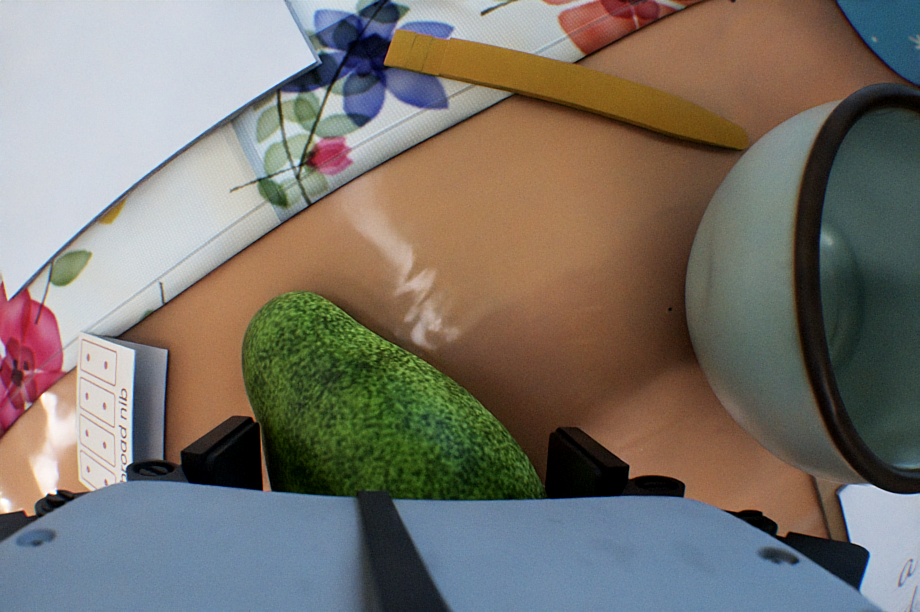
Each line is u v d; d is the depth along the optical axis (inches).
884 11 5.25
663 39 6.36
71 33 6.48
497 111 6.40
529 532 2.20
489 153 6.38
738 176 4.07
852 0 5.78
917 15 4.67
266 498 2.55
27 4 6.61
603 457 4.26
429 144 6.41
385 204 6.40
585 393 6.23
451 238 6.36
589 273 6.28
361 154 6.36
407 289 6.35
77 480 6.45
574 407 6.23
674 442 6.16
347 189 6.43
